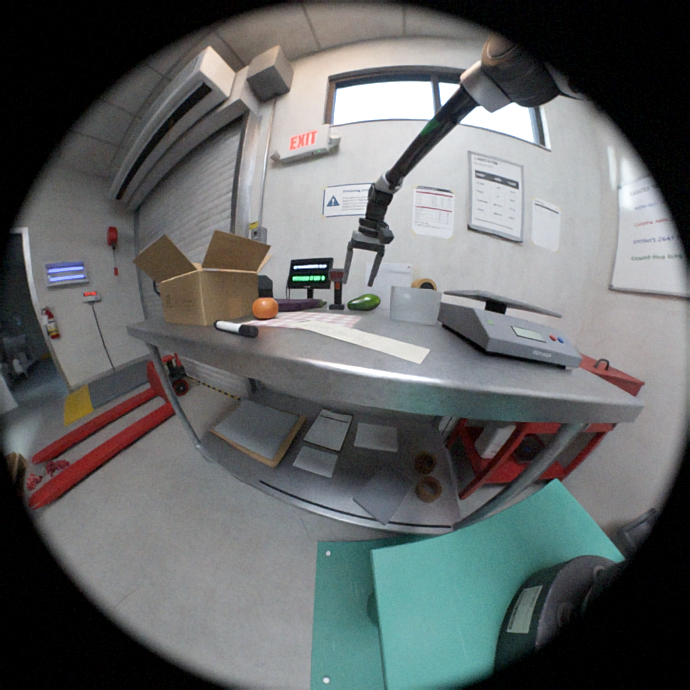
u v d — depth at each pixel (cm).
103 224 71.9
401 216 65.0
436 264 69.6
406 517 45.4
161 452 66.9
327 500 52.8
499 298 23.7
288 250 85.3
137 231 110.4
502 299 23.5
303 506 49.4
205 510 48.1
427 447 78.6
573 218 32.4
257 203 77.2
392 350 21.0
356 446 80.6
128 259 122.2
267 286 78.7
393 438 83.4
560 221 36.9
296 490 55.5
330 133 51.4
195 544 32.9
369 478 63.2
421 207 60.5
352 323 35.6
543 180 31.9
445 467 65.2
